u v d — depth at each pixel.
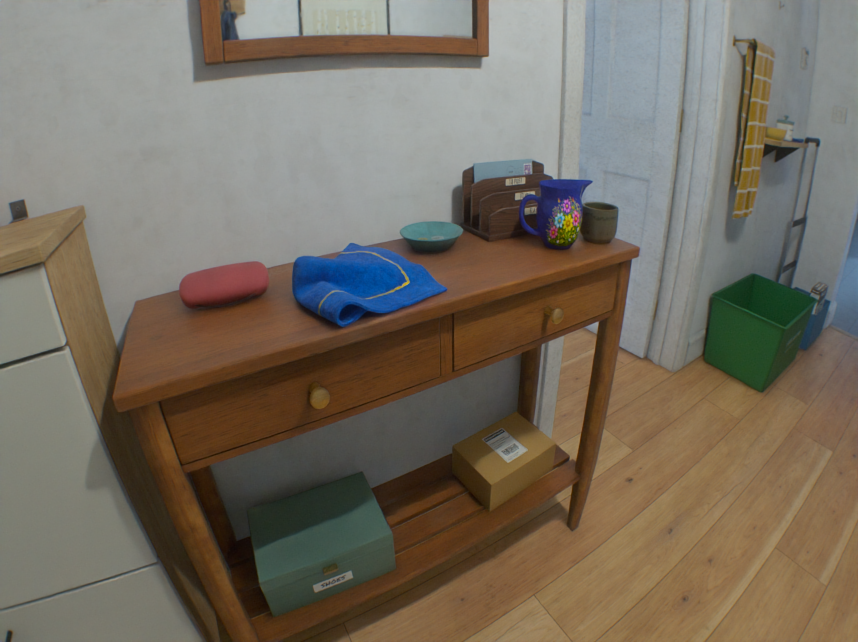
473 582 1.141
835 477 1.291
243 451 0.617
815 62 1.979
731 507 1.268
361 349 0.664
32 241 0.438
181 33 0.646
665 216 1.808
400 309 0.673
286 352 0.585
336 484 1.022
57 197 0.623
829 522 1.133
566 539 1.246
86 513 0.555
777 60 1.710
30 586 0.528
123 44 0.602
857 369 1.871
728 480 1.371
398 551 1.002
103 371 0.625
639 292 2.021
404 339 0.698
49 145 0.589
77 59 0.570
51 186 0.611
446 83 0.937
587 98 2.013
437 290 0.716
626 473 1.459
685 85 1.601
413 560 0.972
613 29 1.773
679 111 1.636
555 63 1.065
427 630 1.021
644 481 1.418
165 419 0.547
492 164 1.015
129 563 0.617
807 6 1.761
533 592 1.102
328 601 0.876
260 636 0.794
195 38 0.661
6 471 0.471
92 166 0.641
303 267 0.687
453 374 0.780
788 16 1.665
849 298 2.664
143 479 0.707
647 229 1.904
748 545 1.131
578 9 1.021
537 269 0.806
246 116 0.756
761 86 1.506
